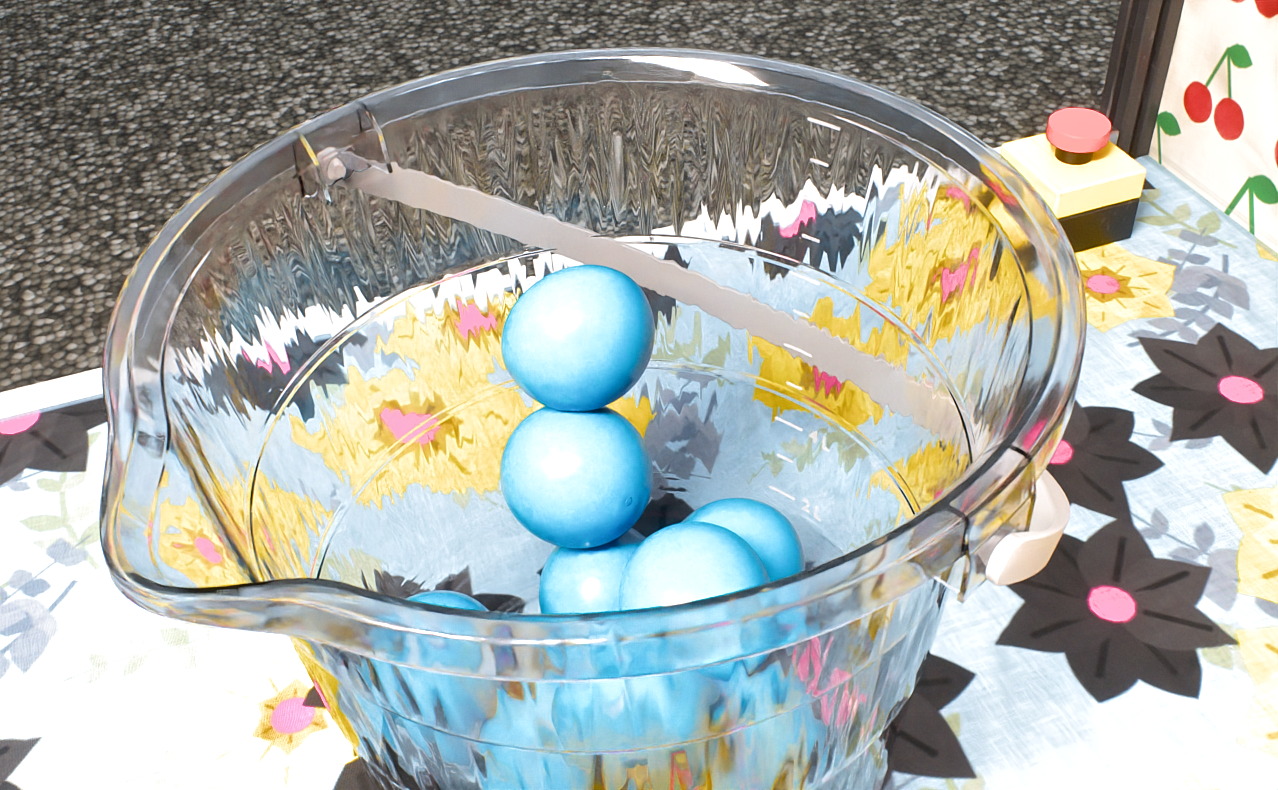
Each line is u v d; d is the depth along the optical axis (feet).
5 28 9.674
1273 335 2.611
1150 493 2.296
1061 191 2.718
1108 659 2.031
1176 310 2.684
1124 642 2.055
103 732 2.001
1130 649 2.044
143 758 1.963
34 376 6.552
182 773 1.941
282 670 2.077
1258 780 1.863
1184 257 2.822
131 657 2.109
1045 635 2.071
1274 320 2.647
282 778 1.928
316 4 9.781
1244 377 2.519
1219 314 2.668
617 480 1.833
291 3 9.812
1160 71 2.985
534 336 1.772
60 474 2.442
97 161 8.145
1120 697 1.978
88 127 8.480
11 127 8.520
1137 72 2.961
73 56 9.276
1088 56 8.683
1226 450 2.370
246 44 9.313
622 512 1.853
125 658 2.108
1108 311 2.690
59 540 2.313
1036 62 8.648
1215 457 2.357
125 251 7.371
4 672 2.096
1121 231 2.856
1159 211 2.958
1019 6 9.292
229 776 1.934
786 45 8.974
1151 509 2.267
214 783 1.926
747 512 2.001
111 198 7.807
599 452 1.827
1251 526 2.228
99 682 2.074
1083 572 2.166
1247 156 2.828
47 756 1.973
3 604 2.205
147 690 2.058
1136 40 2.925
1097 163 2.791
